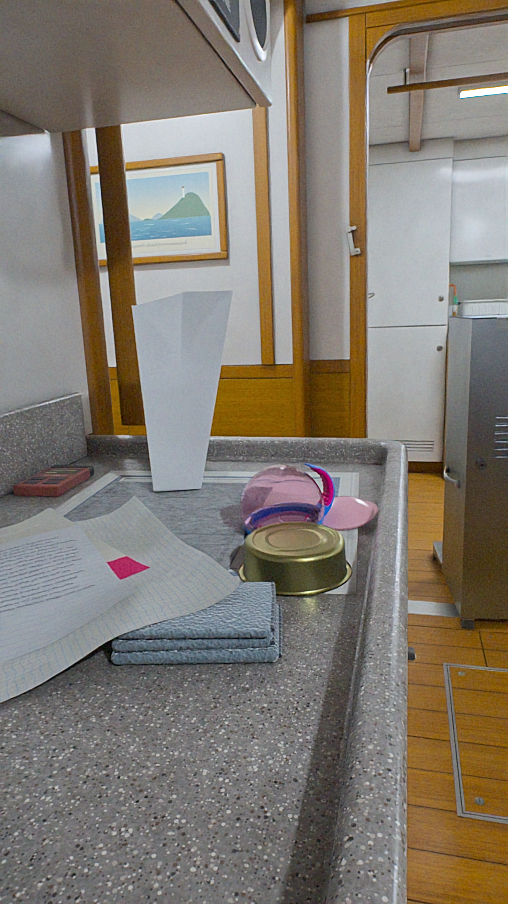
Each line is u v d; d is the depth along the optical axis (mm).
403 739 265
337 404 2130
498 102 2938
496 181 3609
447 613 2228
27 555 535
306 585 456
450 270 4138
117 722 323
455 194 3678
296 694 340
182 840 249
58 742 309
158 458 699
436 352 3818
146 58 602
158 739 309
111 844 249
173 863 239
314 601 446
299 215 1880
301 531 507
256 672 362
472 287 4130
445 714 1691
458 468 2118
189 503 669
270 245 1916
